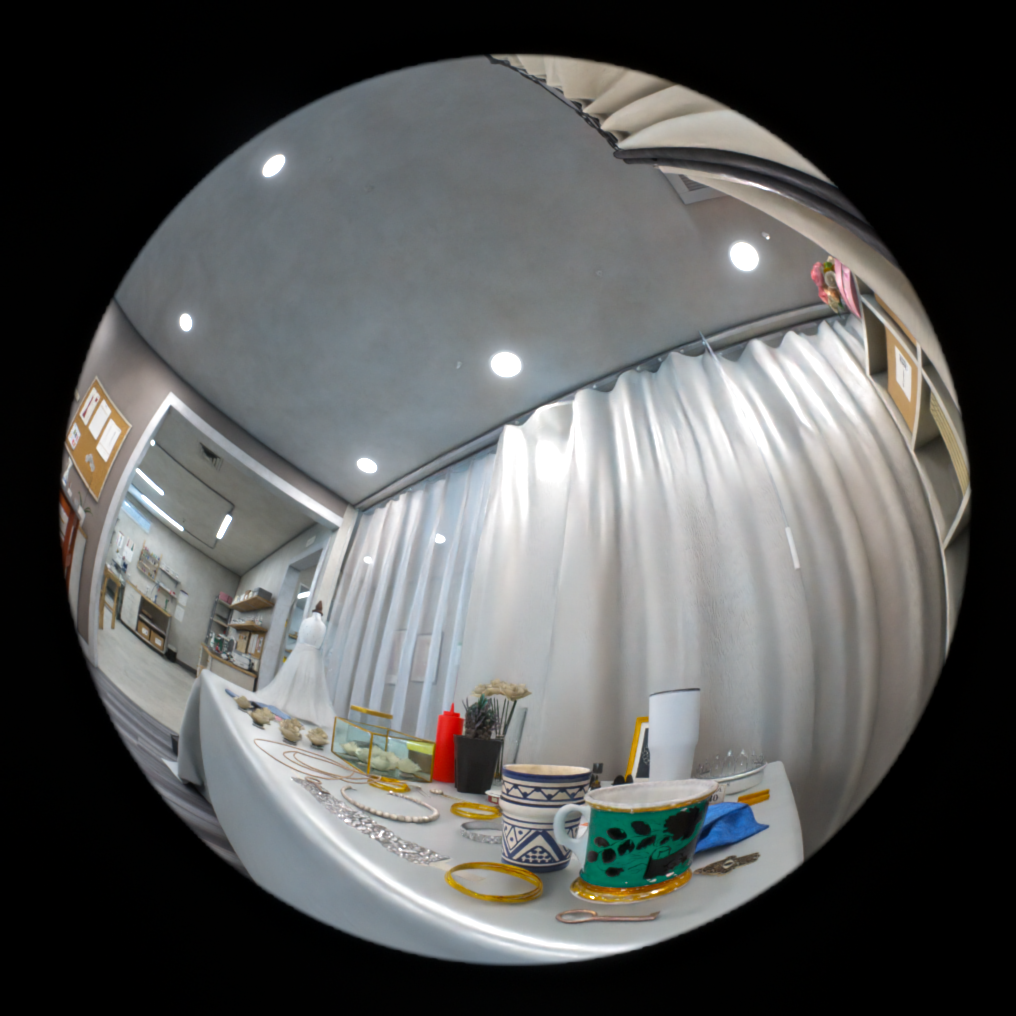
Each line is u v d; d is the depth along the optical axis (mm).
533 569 1483
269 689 958
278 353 1632
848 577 686
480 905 102
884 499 655
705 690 779
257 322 1425
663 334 1448
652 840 131
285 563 3490
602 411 1640
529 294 1377
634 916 64
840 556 742
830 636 684
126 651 1521
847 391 866
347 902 86
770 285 1057
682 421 1314
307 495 2579
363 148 683
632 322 1427
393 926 61
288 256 1120
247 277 1153
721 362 1394
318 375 1790
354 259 1209
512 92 464
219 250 911
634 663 1019
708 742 694
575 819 213
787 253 864
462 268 1283
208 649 2756
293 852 146
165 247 546
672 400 1386
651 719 532
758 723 629
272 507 3135
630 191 889
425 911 80
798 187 56
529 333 1549
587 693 969
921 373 258
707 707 751
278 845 161
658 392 1469
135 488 3303
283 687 976
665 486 1209
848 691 530
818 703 587
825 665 642
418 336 1591
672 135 107
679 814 139
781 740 561
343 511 2836
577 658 1053
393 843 198
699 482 1152
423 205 1011
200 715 727
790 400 1045
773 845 91
